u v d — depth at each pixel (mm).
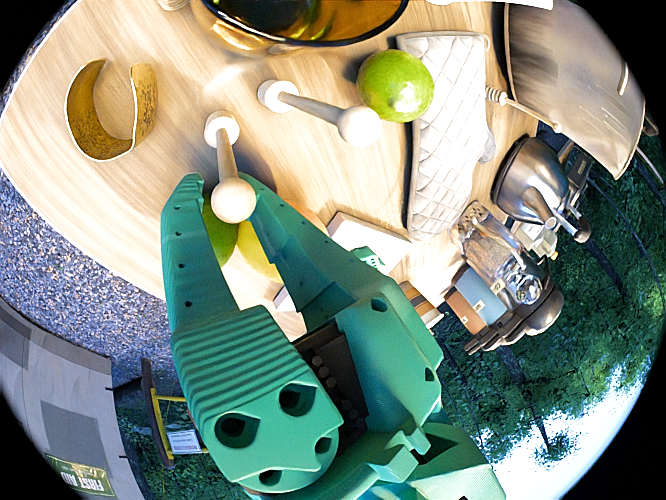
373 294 50
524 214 313
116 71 60
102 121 75
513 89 161
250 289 254
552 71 81
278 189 180
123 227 131
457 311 779
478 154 218
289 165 168
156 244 158
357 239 243
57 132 53
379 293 54
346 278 62
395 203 258
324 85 132
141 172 115
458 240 361
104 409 803
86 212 103
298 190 189
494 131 242
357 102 150
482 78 137
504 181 320
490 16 96
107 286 879
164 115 99
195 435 965
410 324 57
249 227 140
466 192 266
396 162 213
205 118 115
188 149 123
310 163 175
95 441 447
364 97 117
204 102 107
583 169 544
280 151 156
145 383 1310
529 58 97
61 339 785
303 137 156
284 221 70
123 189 114
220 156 72
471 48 109
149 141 105
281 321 345
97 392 858
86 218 106
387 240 273
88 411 621
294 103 84
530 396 2315
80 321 875
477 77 135
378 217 263
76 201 93
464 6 89
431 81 99
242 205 51
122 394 1608
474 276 607
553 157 234
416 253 387
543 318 312
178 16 56
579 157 587
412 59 92
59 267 596
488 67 155
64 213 89
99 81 56
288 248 69
